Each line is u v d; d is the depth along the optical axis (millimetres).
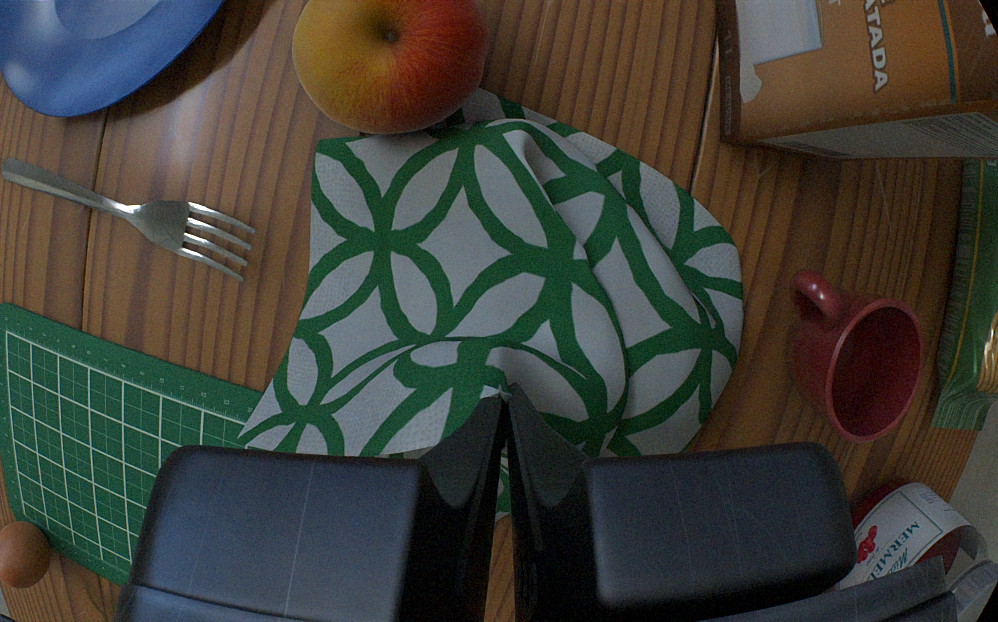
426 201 208
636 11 208
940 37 68
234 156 239
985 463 218
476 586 79
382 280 227
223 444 265
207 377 258
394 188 216
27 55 224
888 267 214
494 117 223
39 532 288
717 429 240
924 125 91
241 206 243
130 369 263
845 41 109
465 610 62
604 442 171
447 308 205
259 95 232
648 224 225
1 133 249
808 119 138
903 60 85
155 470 274
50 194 249
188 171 242
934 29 69
